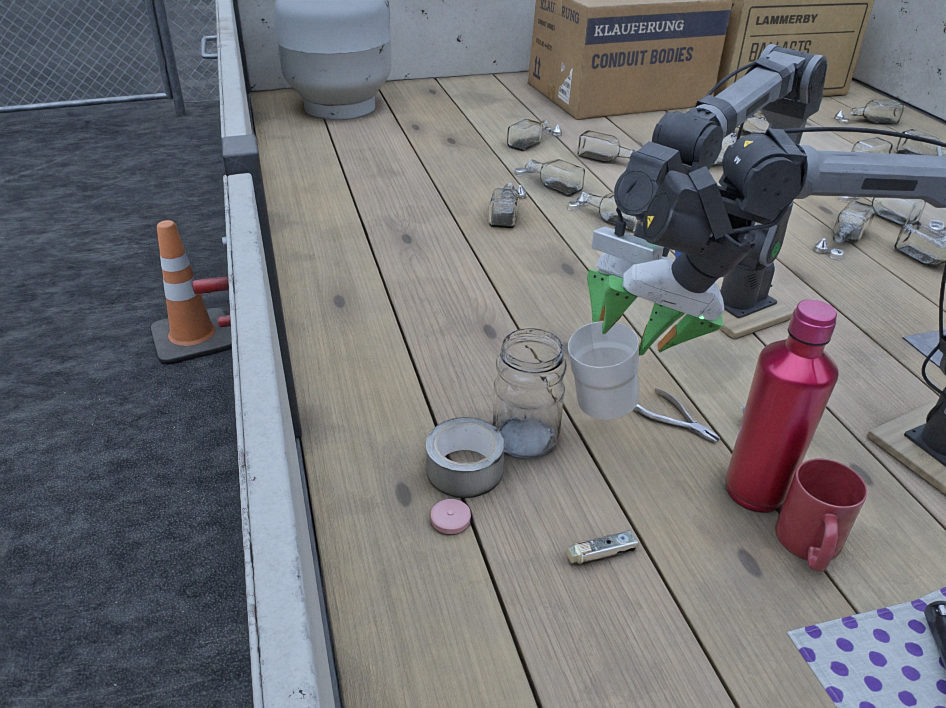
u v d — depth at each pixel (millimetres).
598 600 867
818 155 764
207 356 2689
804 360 847
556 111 2189
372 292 1391
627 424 1110
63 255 3253
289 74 2033
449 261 1483
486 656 810
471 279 1430
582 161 1897
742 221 821
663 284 871
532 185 1774
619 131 2068
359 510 972
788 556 920
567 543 933
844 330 1314
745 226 818
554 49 2181
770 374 862
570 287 1412
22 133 4405
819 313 825
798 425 877
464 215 1643
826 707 765
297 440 1073
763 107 1133
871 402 1158
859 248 1557
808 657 810
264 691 355
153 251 3289
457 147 1955
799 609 860
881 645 822
